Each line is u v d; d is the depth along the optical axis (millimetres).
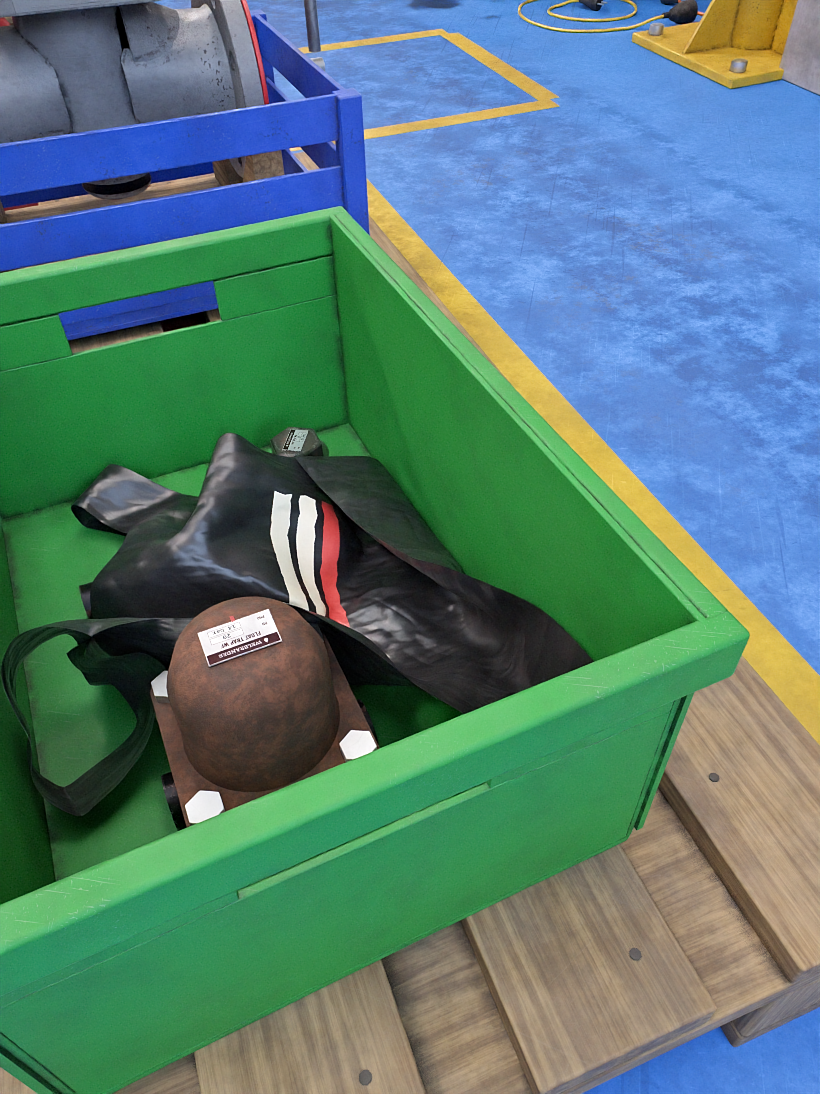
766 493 901
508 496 471
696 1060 530
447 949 461
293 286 637
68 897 263
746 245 1306
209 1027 393
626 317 1165
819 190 1438
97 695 544
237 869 281
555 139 1639
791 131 1630
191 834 277
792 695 718
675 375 1062
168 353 630
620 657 324
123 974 322
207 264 598
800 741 523
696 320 1154
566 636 446
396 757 295
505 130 1679
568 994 424
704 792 500
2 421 612
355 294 614
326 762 434
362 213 878
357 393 691
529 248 1319
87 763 509
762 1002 449
